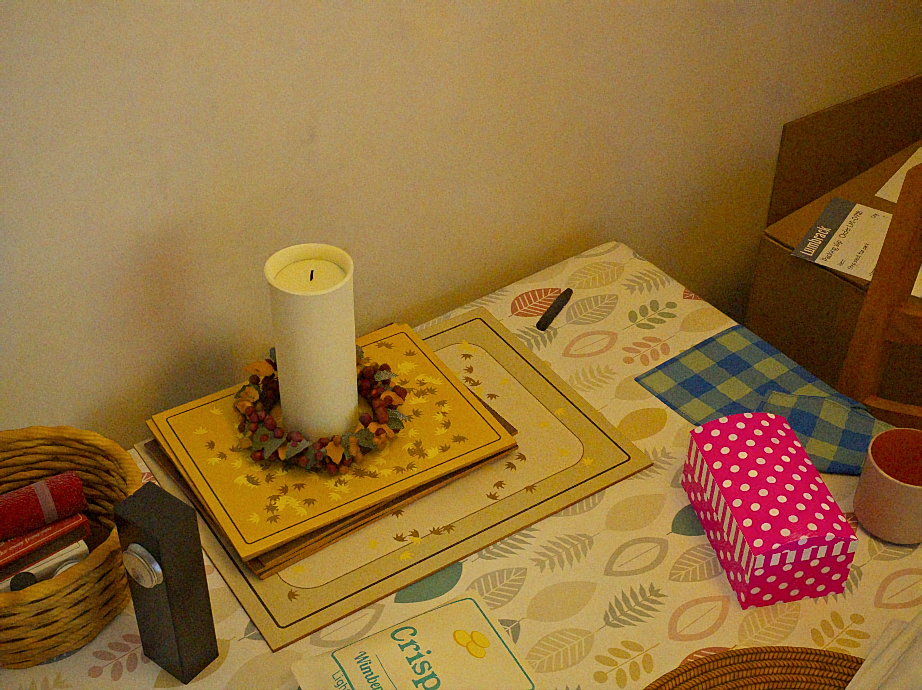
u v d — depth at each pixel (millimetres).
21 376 1284
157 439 1294
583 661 1131
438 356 1433
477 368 1419
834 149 1833
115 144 1204
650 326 1484
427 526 1242
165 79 1196
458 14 1345
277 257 1197
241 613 1166
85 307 1282
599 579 1201
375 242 1452
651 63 1545
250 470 1254
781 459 1206
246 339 1422
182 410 1317
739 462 1205
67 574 1061
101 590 1111
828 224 1638
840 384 1482
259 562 1186
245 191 1315
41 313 1257
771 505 1162
